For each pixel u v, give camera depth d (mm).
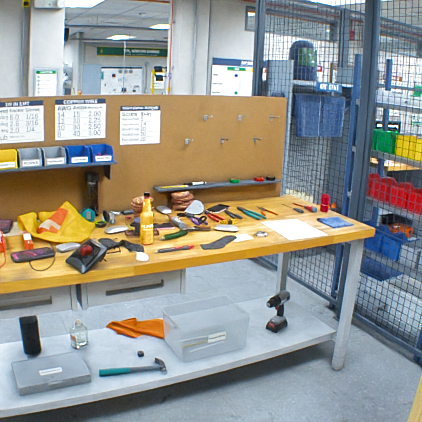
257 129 2818
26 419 2116
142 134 2493
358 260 2507
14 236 2078
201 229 2285
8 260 1804
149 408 2312
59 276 1707
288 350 2578
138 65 14499
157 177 2598
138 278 1912
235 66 5631
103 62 13953
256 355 2472
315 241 2260
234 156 2792
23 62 4495
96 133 2374
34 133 2222
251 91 4078
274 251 2154
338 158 4518
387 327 2934
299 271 4185
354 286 2548
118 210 2540
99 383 2147
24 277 1663
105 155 2273
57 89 4625
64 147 2266
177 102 2538
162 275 1961
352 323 3271
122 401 2350
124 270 1828
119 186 2508
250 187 2901
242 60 5653
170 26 5311
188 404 2366
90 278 1769
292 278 3815
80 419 2174
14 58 4439
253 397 2445
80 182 2401
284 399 2430
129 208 2567
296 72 3865
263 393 2481
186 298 3589
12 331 2920
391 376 2620
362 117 2956
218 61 5510
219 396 2445
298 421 2249
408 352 2876
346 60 4435
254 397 2445
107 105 2362
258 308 3003
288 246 2186
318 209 2765
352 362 2782
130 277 1894
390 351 2896
